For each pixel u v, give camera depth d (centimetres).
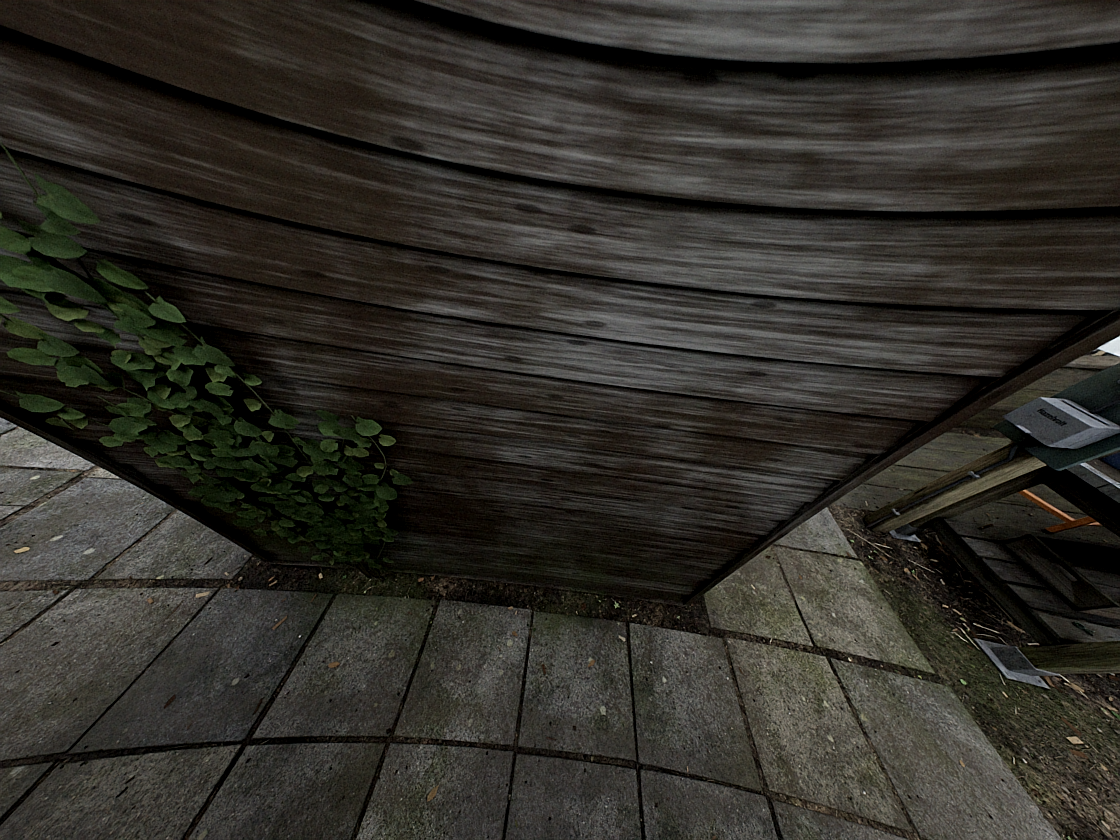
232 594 163.6
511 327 66.6
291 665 148.1
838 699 160.6
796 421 78.5
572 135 45.3
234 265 62.5
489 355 71.1
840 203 48.6
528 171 47.8
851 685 165.0
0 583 165.8
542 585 175.7
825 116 43.7
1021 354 64.0
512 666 152.2
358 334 70.3
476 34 41.3
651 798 132.6
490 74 42.8
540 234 53.6
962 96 43.2
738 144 45.1
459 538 143.3
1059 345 62.0
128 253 63.4
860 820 139.1
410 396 83.1
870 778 146.2
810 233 51.8
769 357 65.9
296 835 122.2
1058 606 177.4
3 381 90.8
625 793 132.4
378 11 41.3
